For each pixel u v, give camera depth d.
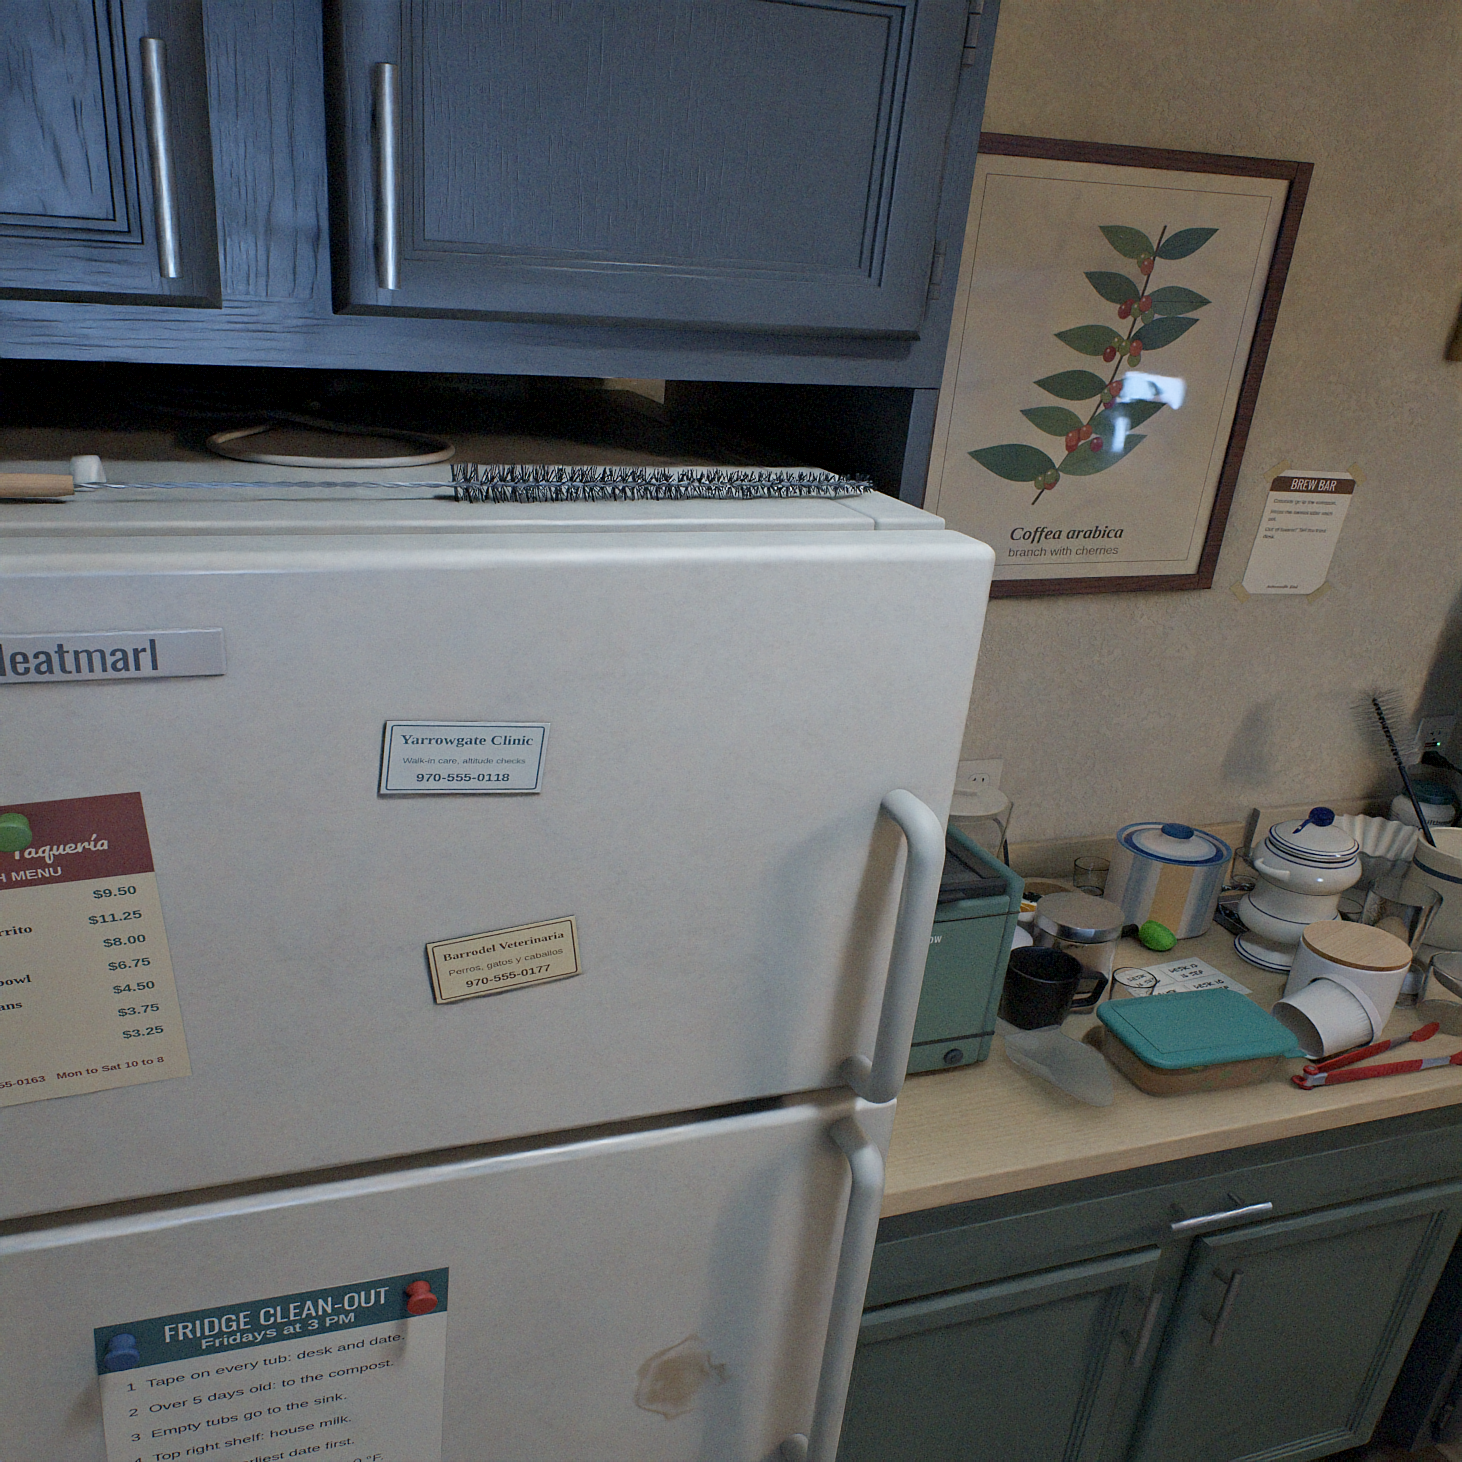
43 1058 0.796
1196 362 1.761
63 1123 0.820
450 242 0.848
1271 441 1.880
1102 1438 1.746
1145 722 2.028
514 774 0.817
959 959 1.490
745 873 0.909
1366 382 1.891
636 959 0.910
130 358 0.828
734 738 0.860
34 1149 0.821
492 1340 1.021
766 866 0.913
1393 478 1.983
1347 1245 1.759
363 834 0.803
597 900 0.879
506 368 0.906
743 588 0.816
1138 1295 1.616
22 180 0.761
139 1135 0.841
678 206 0.887
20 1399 0.898
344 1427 1.008
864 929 0.966
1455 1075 1.643
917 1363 1.560
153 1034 0.813
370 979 0.848
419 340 0.880
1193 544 1.889
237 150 0.799
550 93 0.832
